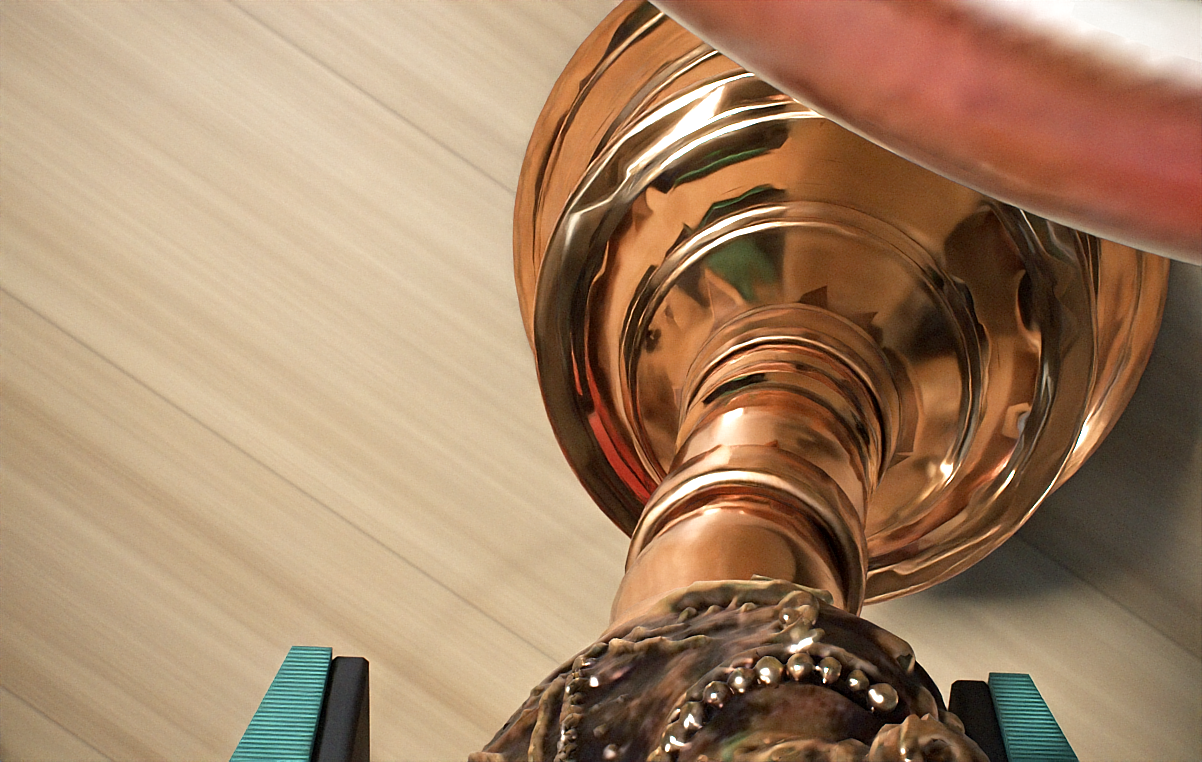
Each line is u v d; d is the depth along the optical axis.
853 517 0.148
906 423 0.187
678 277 0.192
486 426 0.259
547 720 0.112
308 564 0.267
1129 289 0.236
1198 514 0.248
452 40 0.247
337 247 0.256
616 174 0.206
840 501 0.148
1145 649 0.253
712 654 0.107
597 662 0.114
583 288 0.209
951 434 0.192
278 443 0.263
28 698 0.277
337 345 0.259
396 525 0.264
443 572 0.264
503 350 0.256
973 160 0.093
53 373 0.265
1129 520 0.250
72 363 0.265
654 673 0.110
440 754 0.271
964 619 0.256
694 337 0.188
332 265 0.256
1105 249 0.230
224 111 0.254
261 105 0.253
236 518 0.267
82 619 0.273
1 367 0.266
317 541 0.266
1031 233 0.202
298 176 0.254
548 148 0.244
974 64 0.091
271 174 0.255
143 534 0.269
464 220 0.253
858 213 0.191
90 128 0.257
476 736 0.269
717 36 0.094
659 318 0.193
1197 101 0.091
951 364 0.190
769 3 0.092
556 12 0.245
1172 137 0.091
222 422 0.264
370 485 0.263
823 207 0.191
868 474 0.169
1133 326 0.239
